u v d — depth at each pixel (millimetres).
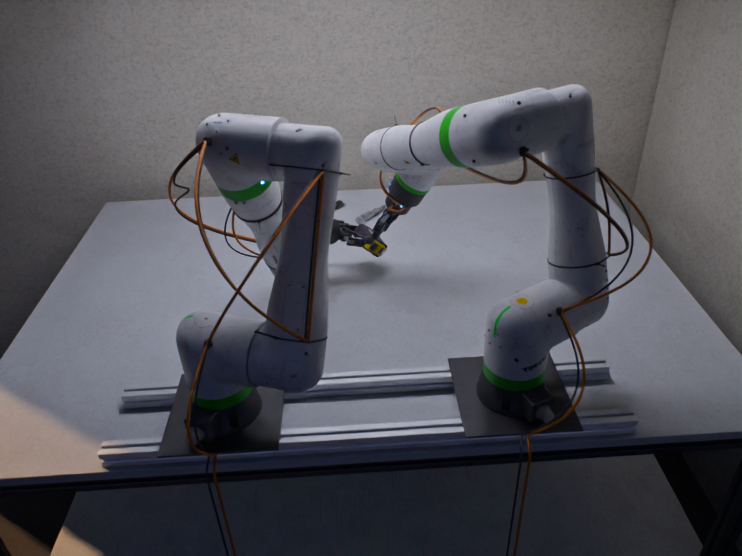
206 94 2278
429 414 1426
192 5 2111
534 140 1158
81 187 2443
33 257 2598
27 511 2224
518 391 1326
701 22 2051
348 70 2264
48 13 2095
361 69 2266
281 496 1955
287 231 1179
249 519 1889
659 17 2235
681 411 1414
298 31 2179
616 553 1767
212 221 2231
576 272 1312
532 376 1307
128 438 1389
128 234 2168
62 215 2502
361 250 2038
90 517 1910
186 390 1446
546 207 2255
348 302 1798
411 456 1343
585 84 2352
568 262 1313
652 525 1837
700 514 2143
